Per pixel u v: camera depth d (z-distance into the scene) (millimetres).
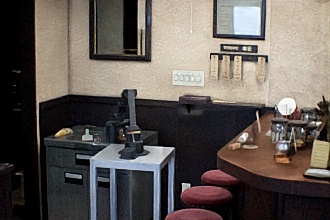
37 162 5181
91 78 5546
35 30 5031
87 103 5589
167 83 5315
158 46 5291
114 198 4788
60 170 5100
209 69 5173
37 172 5196
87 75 5554
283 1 4887
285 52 4944
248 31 5001
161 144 5411
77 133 5271
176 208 5458
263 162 3430
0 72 9051
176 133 5347
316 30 4834
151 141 5250
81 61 5553
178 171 5398
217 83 5169
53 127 5404
